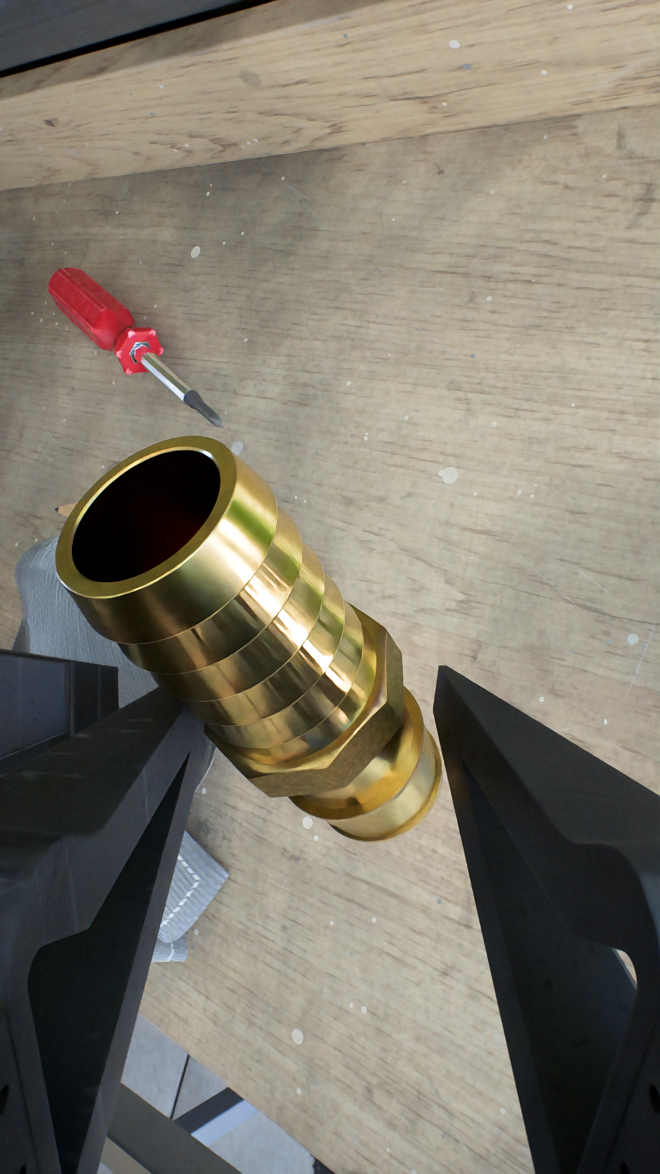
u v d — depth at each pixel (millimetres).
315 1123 333
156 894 109
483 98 351
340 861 347
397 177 396
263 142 436
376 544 366
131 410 479
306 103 390
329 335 403
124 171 517
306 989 346
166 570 82
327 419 394
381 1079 320
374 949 331
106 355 502
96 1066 92
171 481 101
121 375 490
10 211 598
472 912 311
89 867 81
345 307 400
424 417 363
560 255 339
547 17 296
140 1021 1515
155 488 101
